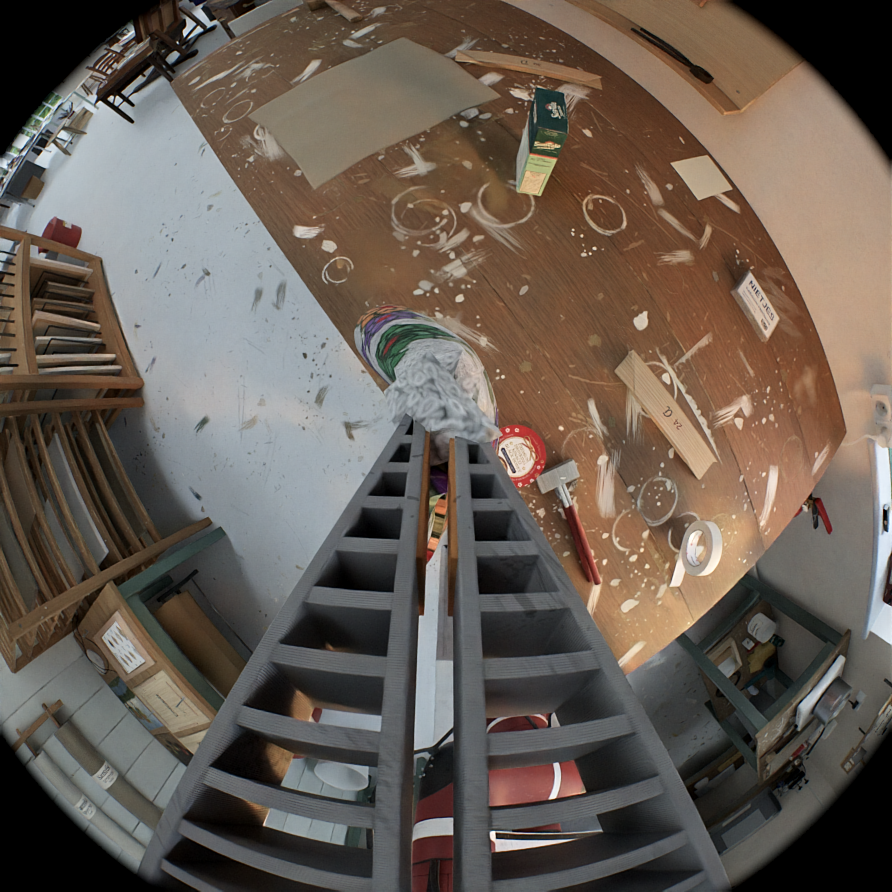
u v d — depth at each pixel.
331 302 0.523
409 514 0.064
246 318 1.380
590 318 0.524
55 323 0.960
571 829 0.884
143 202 1.298
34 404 0.708
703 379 0.530
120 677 0.769
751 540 0.559
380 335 0.208
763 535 0.558
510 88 0.475
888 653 0.313
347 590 0.051
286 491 1.450
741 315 0.517
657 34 0.264
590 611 0.570
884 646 0.356
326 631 0.054
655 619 0.573
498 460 0.078
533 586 0.061
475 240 0.513
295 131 0.486
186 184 1.298
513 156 0.495
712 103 0.305
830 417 0.532
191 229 1.330
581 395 0.535
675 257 0.510
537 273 0.518
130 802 0.374
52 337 0.914
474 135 0.491
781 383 0.528
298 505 1.455
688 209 0.498
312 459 1.436
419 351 0.135
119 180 1.265
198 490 1.454
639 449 0.543
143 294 1.360
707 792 1.444
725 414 0.536
